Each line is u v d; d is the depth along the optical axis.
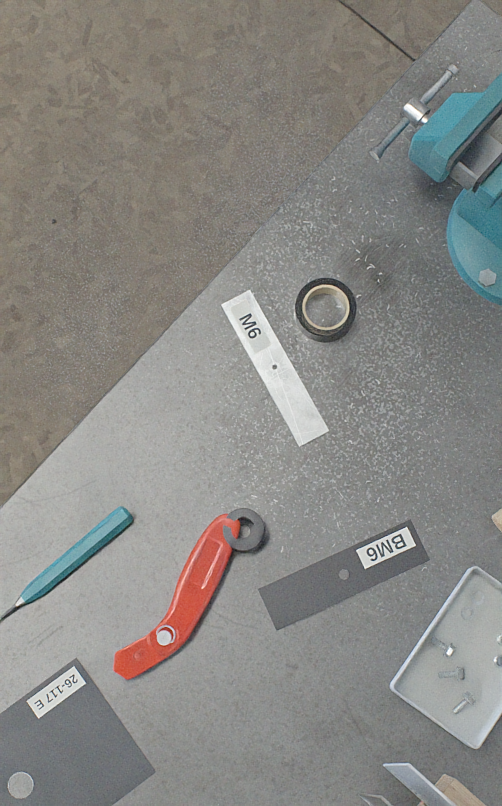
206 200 2.169
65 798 1.129
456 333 1.215
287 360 1.204
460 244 1.215
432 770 1.137
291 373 1.202
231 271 1.226
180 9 2.238
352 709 1.147
